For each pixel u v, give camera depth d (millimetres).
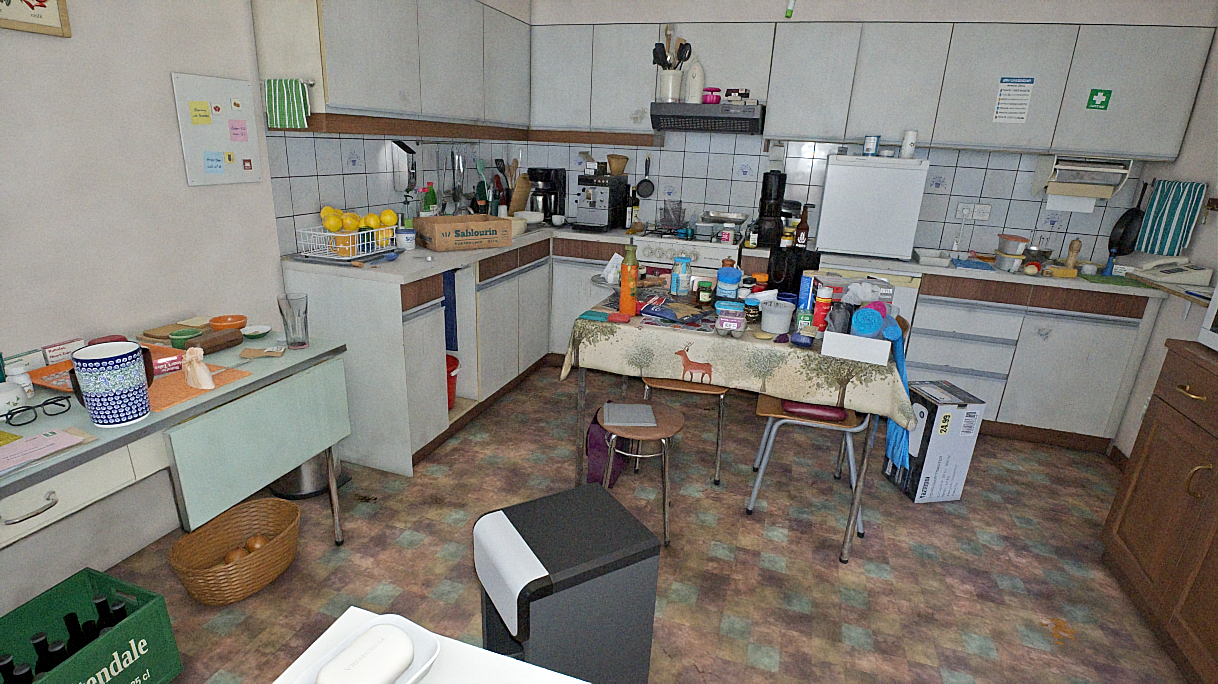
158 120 1874
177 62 1902
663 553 2139
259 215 2295
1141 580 1888
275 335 1963
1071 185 2970
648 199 3918
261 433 1608
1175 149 2725
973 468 2821
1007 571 2106
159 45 1839
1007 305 2917
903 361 1809
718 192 3764
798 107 3186
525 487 2512
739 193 3726
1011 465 2862
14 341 1586
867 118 3105
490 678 556
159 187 1910
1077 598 1979
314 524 2202
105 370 1262
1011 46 2816
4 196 1518
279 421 1663
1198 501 1686
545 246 3540
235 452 1535
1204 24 2558
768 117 3254
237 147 2150
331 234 2353
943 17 2869
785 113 3218
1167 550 1789
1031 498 2581
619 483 2574
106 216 1769
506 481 2549
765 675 1648
